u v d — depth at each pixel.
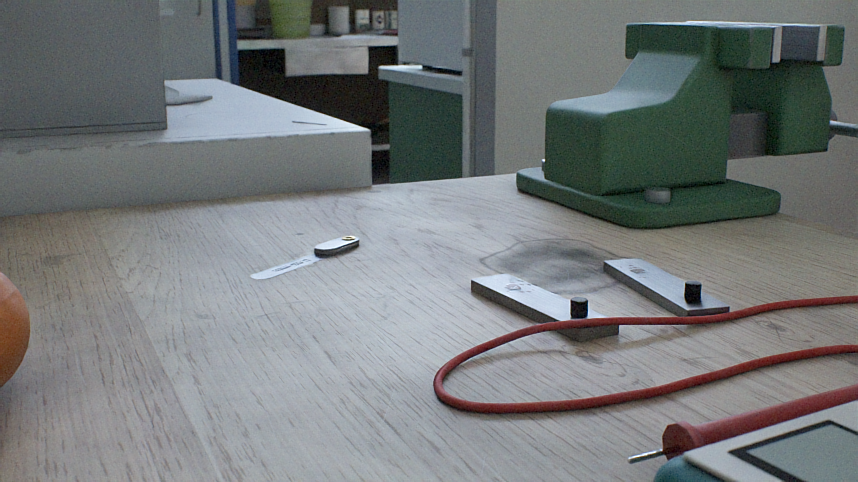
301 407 0.357
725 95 0.683
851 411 0.258
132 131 0.804
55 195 0.720
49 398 0.366
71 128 0.785
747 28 0.645
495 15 1.733
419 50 2.035
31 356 0.410
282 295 0.493
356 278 0.522
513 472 0.307
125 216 0.675
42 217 0.673
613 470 0.308
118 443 0.329
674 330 0.438
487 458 0.317
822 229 0.626
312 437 0.333
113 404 0.361
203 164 0.758
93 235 0.621
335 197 0.736
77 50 0.774
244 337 0.431
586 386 0.375
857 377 0.382
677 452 0.306
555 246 0.587
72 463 0.315
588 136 0.667
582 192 0.676
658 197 0.636
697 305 0.453
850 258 0.557
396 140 2.148
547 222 0.650
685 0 1.894
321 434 0.335
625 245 0.589
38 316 0.462
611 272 0.523
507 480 0.302
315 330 0.440
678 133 0.674
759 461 0.229
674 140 0.674
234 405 0.359
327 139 0.794
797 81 0.709
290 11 5.813
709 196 0.660
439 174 1.955
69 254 0.574
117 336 0.434
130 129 0.803
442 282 0.514
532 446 0.325
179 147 0.748
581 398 0.364
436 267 0.542
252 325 0.447
